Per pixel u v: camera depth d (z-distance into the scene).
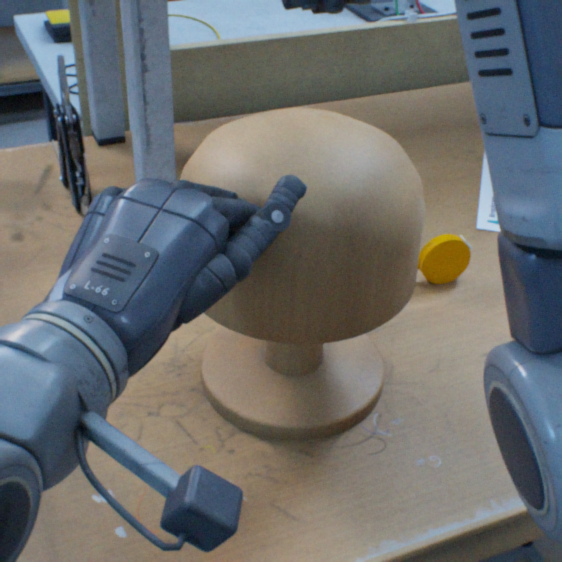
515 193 0.323
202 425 0.650
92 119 1.037
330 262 0.534
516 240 0.324
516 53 0.290
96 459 0.618
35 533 0.562
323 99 1.297
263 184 0.536
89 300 0.407
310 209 0.527
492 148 0.329
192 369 0.703
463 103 1.187
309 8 0.469
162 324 0.415
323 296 0.548
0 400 0.358
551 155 0.295
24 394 0.357
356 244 0.535
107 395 0.393
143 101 0.799
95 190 0.949
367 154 0.559
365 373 0.680
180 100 1.203
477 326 0.764
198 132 1.082
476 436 0.649
